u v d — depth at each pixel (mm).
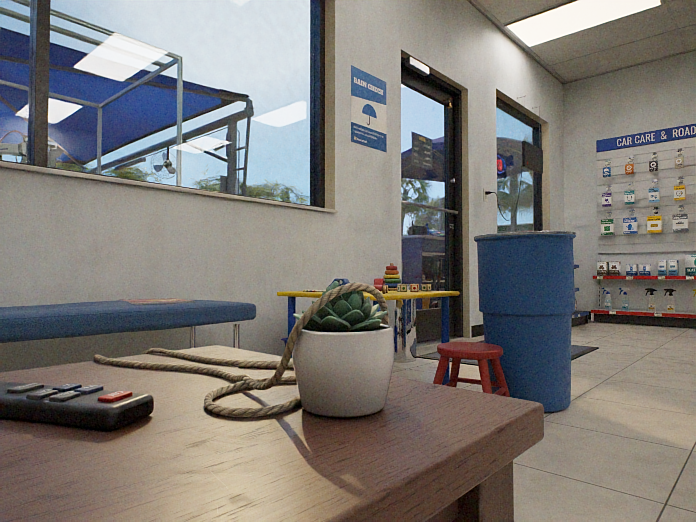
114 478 255
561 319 1850
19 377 505
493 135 4446
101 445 305
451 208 4082
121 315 1457
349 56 2956
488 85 4390
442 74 3797
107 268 1864
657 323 4925
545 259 1822
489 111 4394
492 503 371
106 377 505
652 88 5288
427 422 352
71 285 1768
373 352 360
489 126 4388
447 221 4057
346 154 2917
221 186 6792
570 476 1271
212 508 223
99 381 486
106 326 1424
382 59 3205
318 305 365
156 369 547
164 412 377
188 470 266
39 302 1691
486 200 4298
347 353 354
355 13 3007
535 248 1824
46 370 542
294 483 249
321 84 2889
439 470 278
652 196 5147
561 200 5815
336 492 239
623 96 5478
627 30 4625
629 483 1229
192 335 2024
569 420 1758
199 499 232
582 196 5750
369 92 3092
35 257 1684
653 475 1278
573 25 4503
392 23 3298
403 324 2909
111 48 2356
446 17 3848
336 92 2861
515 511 1084
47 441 312
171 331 2055
